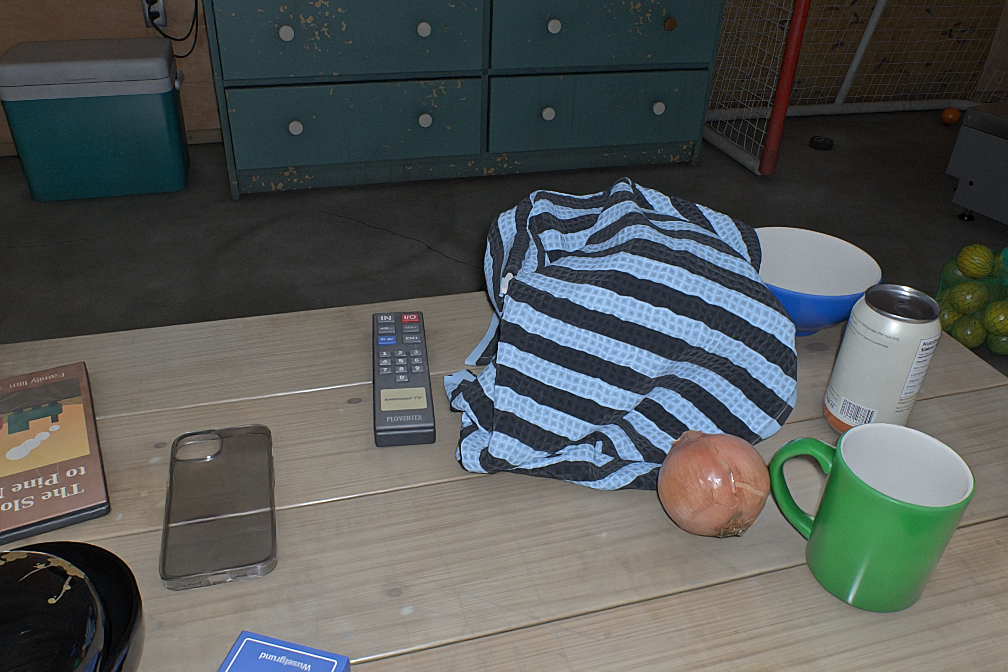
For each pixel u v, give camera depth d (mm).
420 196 2214
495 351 724
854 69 2911
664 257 591
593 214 700
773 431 608
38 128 2000
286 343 742
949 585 524
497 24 2081
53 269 1790
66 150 2048
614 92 2273
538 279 608
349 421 649
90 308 1653
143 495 569
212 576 510
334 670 435
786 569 532
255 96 2007
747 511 516
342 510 564
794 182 2412
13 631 367
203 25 2337
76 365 677
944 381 727
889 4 2918
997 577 531
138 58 1992
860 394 618
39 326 1588
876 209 2257
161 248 1895
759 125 2888
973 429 668
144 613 438
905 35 3006
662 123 2368
